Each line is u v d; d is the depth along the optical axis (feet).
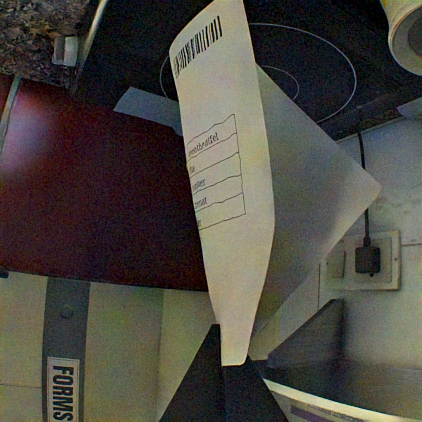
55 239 1.685
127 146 1.962
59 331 1.756
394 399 0.955
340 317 1.782
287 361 1.555
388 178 1.692
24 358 3.020
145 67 1.095
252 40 0.931
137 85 1.207
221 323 0.351
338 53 0.939
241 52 0.362
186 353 3.245
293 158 0.439
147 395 3.608
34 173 1.673
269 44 0.941
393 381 1.187
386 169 1.711
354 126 1.811
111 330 3.540
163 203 2.028
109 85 1.211
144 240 1.935
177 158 2.119
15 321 3.046
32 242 1.622
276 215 0.420
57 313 1.770
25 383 2.967
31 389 2.983
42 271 1.627
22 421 2.841
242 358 0.271
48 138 1.733
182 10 0.828
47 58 1.364
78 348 1.779
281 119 0.492
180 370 3.290
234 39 0.370
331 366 1.541
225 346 0.309
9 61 1.363
